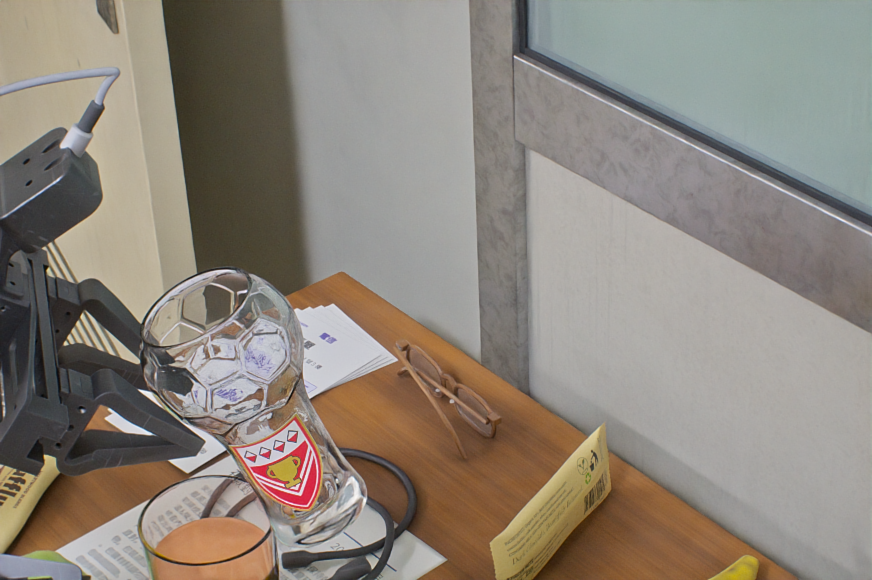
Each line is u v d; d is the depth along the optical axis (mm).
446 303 1893
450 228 1834
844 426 1431
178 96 2191
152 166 1704
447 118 1766
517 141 1607
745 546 1381
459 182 1791
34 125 2195
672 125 1451
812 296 1387
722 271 1476
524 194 1646
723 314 1495
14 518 1418
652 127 1459
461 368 1579
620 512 1418
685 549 1381
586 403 1696
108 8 1643
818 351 1422
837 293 1364
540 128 1574
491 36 1578
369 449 1493
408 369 1531
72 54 1872
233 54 2048
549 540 1351
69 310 972
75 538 1418
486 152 1648
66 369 991
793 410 1471
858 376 1398
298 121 1990
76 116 1940
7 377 902
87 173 884
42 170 880
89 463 930
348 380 1571
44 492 1465
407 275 1932
